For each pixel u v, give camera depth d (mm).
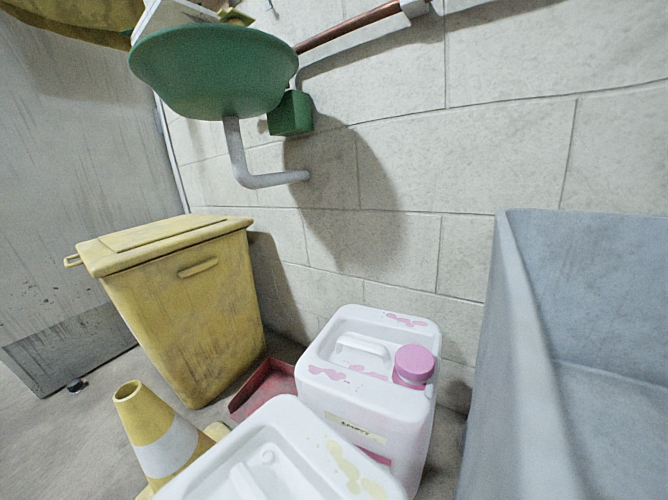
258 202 786
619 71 251
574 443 240
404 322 497
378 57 420
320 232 672
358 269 640
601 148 288
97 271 419
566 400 292
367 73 443
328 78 492
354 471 245
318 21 454
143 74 314
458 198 435
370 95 457
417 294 562
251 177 464
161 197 1046
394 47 398
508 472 66
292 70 408
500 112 348
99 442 578
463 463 233
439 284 520
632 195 284
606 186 299
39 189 675
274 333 1040
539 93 309
